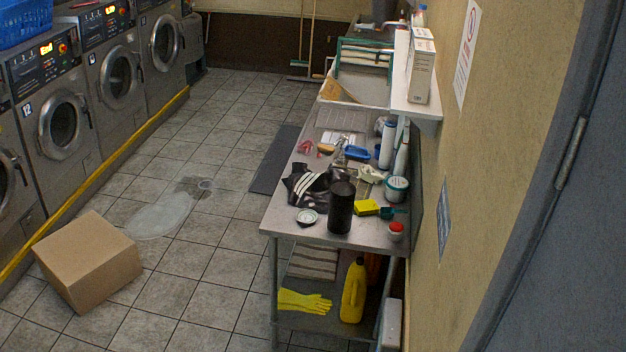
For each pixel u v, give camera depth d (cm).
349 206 169.8
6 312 226.9
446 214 114.3
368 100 345.3
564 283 41.4
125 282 257.3
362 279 209.5
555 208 47.0
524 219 52.8
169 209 323.4
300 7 513.0
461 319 80.4
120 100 346.9
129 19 342.4
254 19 531.1
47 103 258.4
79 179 312.9
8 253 240.4
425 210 155.7
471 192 90.0
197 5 532.3
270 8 519.9
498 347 57.4
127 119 371.1
